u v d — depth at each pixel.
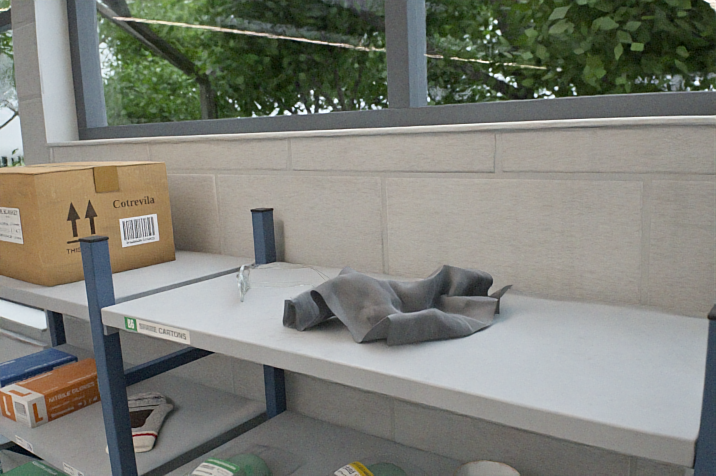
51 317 1.875
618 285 0.961
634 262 0.942
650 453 0.543
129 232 1.291
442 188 1.107
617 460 1.009
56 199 1.171
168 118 10.841
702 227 0.878
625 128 0.914
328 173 1.252
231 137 1.376
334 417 1.358
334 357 0.752
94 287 1.012
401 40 1.216
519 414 0.612
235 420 1.348
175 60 9.404
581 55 4.870
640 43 4.318
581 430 0.578
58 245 1.181
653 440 0.540
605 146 0.936
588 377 0.664
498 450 1.135
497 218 1.057
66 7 1.845
